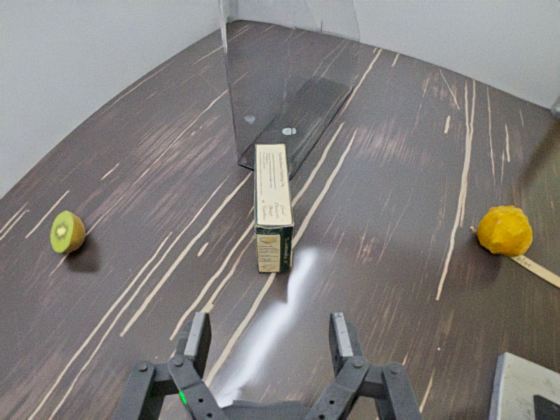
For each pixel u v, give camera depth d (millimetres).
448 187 430
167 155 481
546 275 329
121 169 466
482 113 558
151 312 325
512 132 523
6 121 405
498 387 247
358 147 483
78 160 486
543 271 333
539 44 522
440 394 260
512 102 597
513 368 252
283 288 344
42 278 346
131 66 616
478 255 358
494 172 451
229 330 315
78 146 510
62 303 326
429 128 517
